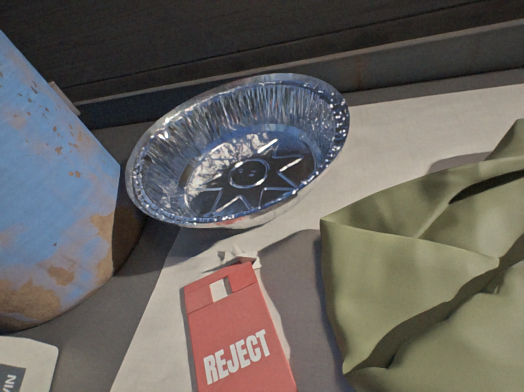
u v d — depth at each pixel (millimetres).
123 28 349
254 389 134
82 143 184
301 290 164
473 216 147
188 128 270
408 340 113
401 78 278
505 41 240
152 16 333
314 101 234
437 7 284
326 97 223
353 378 114
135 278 201
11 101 141
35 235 156
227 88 276
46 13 349
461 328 105
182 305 177
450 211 158
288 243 188
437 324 111
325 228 155
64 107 183
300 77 249
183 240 213
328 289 142
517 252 132
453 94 251
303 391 131
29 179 148
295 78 253
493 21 286
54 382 164
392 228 152
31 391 150
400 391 102
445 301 124
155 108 354
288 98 258
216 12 319
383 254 138
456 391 96
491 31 236
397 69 272
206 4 314
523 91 231
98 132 390
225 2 310
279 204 153
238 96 273
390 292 132
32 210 152
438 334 107
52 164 159
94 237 185
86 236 181
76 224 173
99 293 200
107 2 328
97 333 179
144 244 222
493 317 105
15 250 151
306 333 147
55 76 421
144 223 237
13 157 141
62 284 178
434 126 229
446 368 100
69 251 173
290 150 254
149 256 212
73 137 178
